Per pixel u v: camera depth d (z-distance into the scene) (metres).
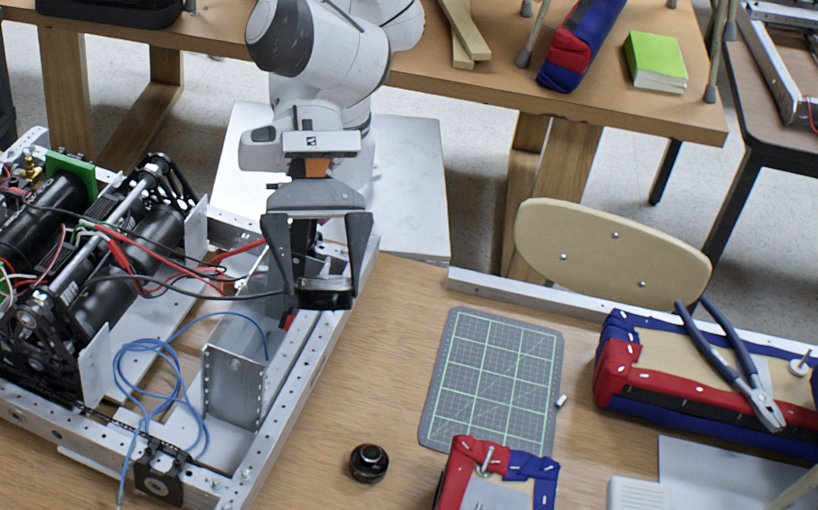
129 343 1.190
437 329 1.274
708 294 2.278
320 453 1.102
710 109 1.732
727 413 1.044
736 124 2.944
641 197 2.624
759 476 1.036
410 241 1.521
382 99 3.068
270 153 1.063
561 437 1.109
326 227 1.552
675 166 2.750
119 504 1.004
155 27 1.971
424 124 1.805
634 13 2.073
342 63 1.017
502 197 2.635
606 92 1.783
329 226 1.554
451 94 1.834
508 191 2.580
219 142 2.865
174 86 3.039
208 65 3.244
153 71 3.042
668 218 2.541
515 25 2.012
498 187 2.674
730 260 2.384
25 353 1.104
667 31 2.002
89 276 1.180
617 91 1.787
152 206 1.362
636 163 2.765
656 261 1.365
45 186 1.280
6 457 1.093
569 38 1.709
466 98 1.828
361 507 1.035
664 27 2.018
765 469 1.044
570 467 1.070
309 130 1.001
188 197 1.317
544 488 0.956
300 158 1.048
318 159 1.010
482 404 1.156
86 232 1.162
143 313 1.272
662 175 2.525
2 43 2.102
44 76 2.241
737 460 1.058
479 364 1.214
